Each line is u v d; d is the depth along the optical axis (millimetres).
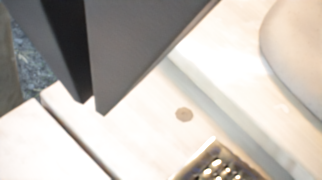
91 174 229
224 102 249
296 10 271
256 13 278
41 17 62
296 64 249
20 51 1384
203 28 268
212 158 225
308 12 271
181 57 259
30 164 229
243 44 264
